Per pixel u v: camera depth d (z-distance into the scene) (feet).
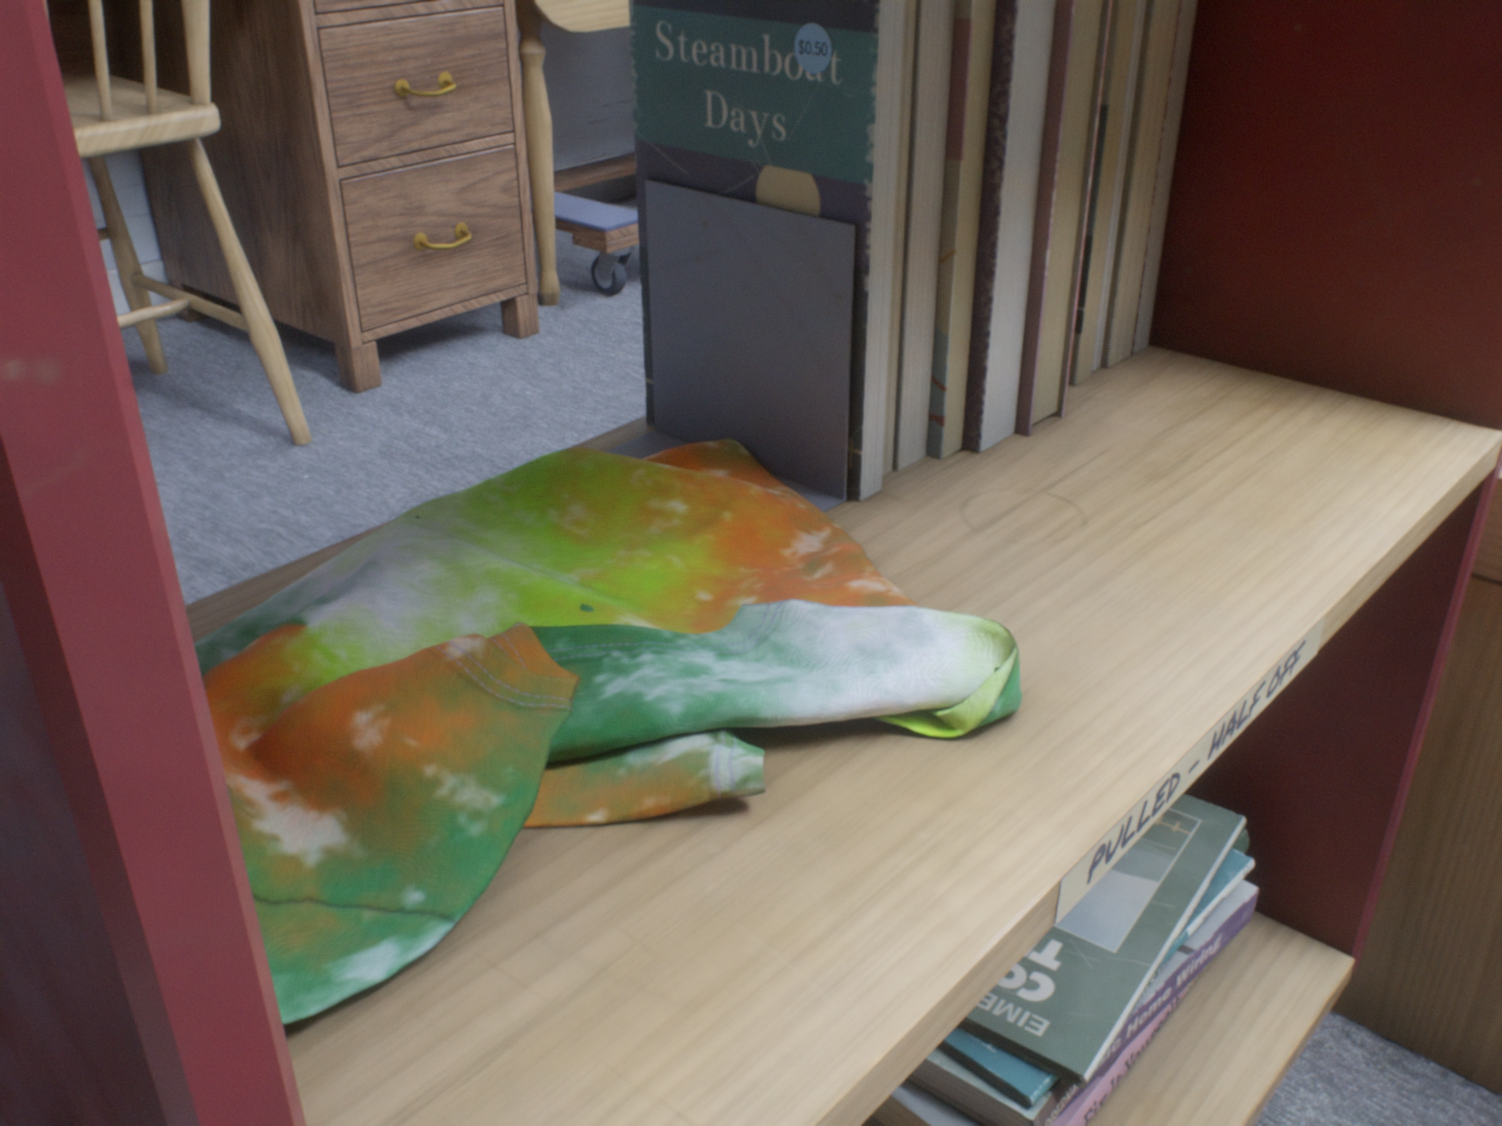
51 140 0.424
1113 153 2.265
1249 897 2.747
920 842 1.368
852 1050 1.140
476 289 7.124
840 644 1.565
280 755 1.413
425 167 6.654
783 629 1.606
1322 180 2.302
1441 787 2.913
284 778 1.410
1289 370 2.460
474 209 6.952
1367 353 2.358
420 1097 1.099
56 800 0.522
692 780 1.388
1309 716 2.688
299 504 5.719
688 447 2.086
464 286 7.059
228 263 5.861
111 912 0.538
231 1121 0.611
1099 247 2.334
